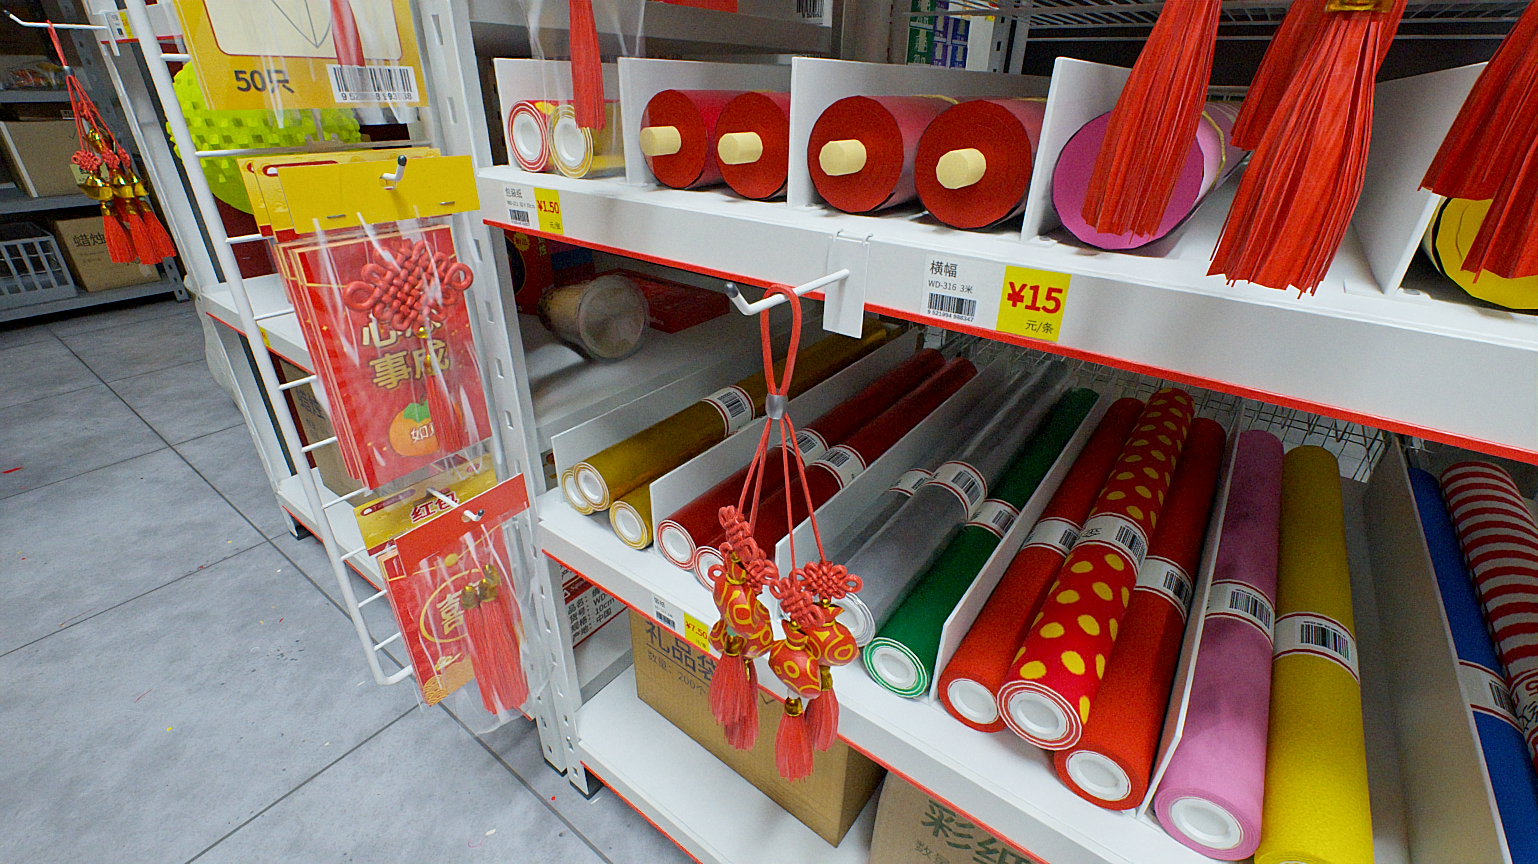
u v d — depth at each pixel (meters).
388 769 0.858
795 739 0.376
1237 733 0.373
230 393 1.648
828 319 0.331
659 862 0.763
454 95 0.458
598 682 0.861
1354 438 1.749
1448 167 0.153
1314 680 0.409
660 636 0.730
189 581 1.165
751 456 0.655
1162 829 0.371
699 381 0.761
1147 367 0.253
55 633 1.049
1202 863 0.355
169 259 2.494
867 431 0.690
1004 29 1.299
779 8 1.103
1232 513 0.578
